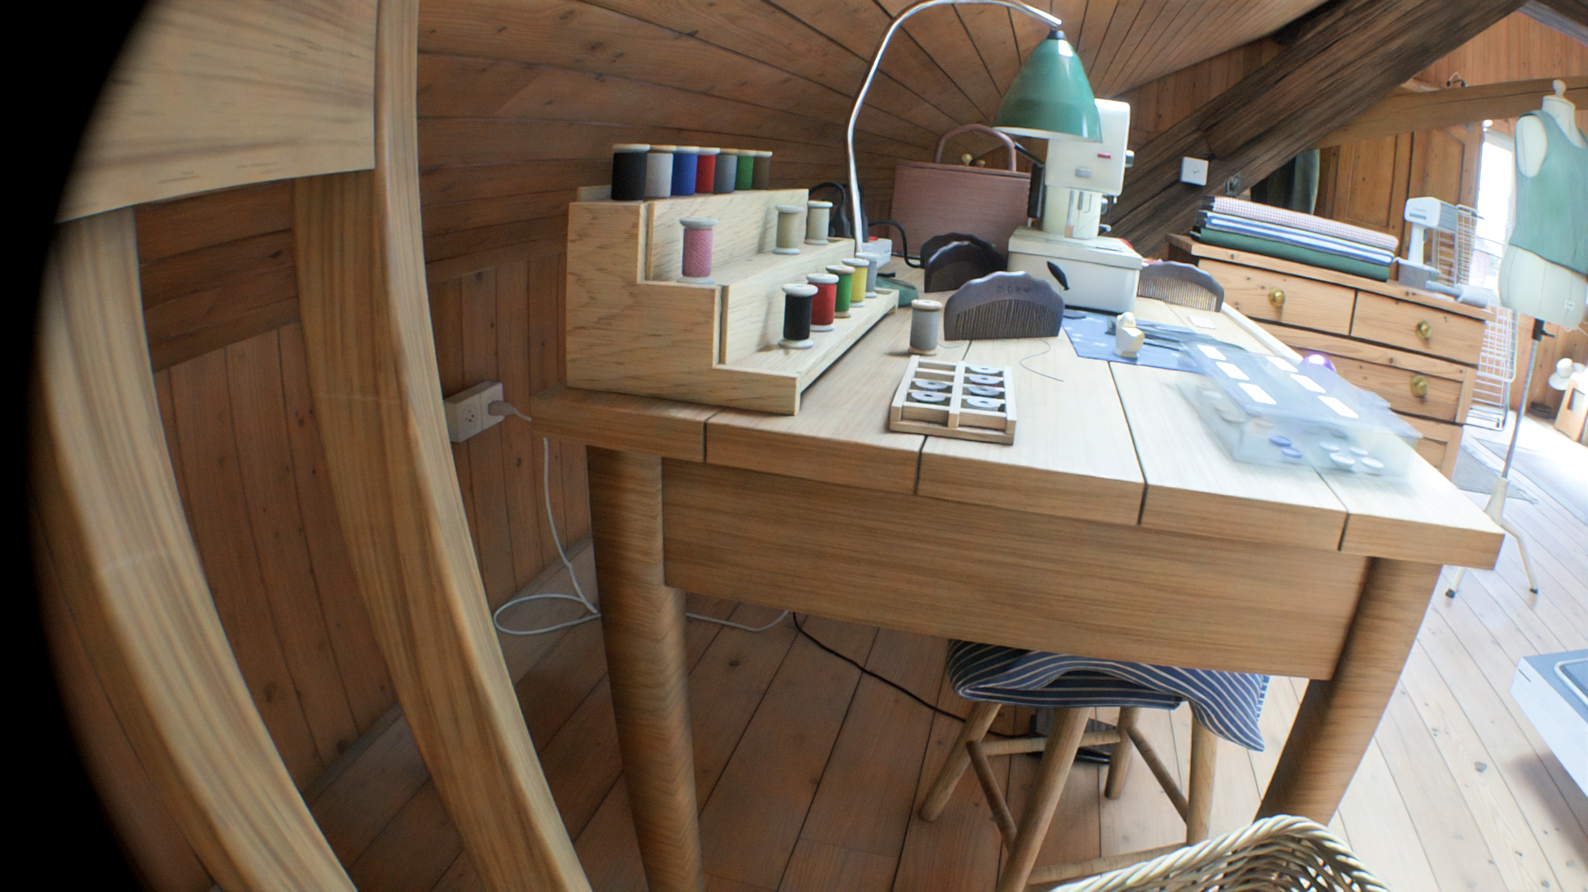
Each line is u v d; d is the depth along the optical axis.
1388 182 4.187
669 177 0.554
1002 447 0.491
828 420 0.508
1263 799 0.605
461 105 0.667
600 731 1.258
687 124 1.225
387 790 0.994
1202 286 1.211
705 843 1.062
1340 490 0.477
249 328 0.771
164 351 0.607
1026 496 0.471
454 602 0.178
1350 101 2.121
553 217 1.312
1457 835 1.085
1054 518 0.514
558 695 1.329
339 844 0.854
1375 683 0.507
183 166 0.058
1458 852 1.043
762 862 1.044
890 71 1.563
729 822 1.112
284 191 0.554
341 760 1.018
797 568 0.553
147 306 0.497
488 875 0.207
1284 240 1.868
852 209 0.927
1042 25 1.727
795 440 0.481
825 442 0.479
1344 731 0.523
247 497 0.827
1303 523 0.450
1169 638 0.529
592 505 0.551
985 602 0.540
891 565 0.541
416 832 0.935
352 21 0.109
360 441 0.157
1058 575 0.526
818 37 1.110
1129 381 0.692
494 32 0.570
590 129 0.985
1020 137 5.015
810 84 1.372
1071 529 0.515
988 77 2.175
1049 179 0.989
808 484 0.532
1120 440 0.528
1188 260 1.946
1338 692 0.514
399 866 0.863
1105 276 1.012
